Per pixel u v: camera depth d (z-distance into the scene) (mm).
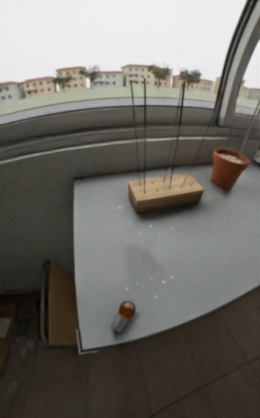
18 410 552
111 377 611
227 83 423
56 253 711
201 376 606
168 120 493
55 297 577
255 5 327
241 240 285
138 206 329
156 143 467
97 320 189
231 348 680
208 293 213
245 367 626
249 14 332
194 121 514
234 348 679
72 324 615
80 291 221
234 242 283
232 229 308
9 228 537
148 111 459
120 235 304
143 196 328
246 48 346
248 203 372
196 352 682
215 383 590
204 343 713
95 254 272
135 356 687
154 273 244
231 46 368
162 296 215
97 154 445
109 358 678
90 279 236
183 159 532
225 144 529
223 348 683
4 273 734
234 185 436
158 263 258
